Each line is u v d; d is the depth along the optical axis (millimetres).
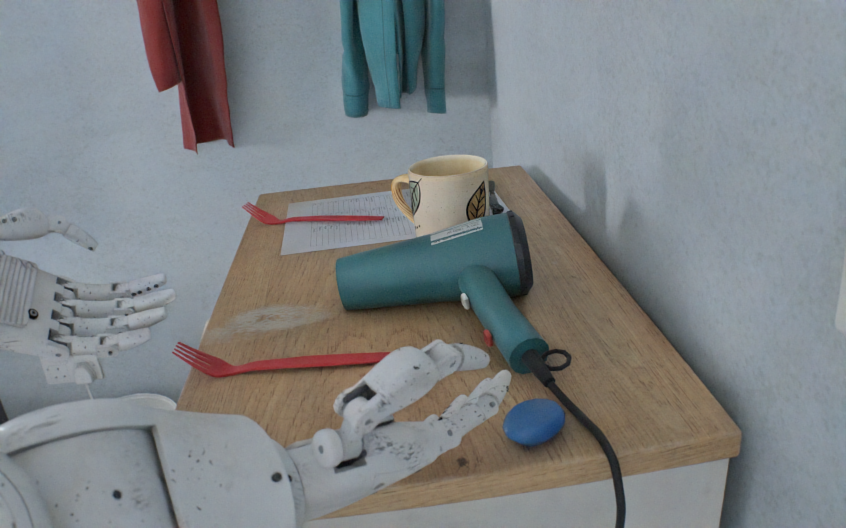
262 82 1467
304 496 321
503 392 433
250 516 289
